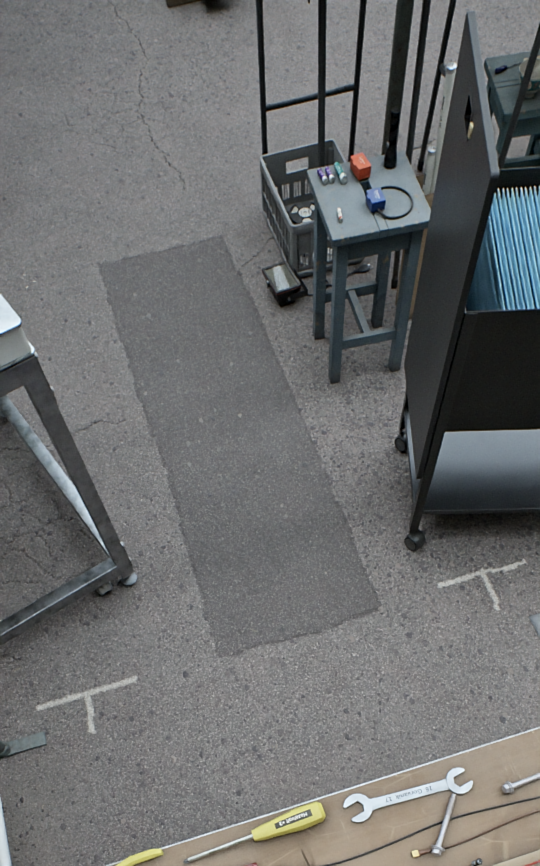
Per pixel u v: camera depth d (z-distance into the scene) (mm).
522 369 1257
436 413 1352
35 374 1122
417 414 1514
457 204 1126
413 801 790
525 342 1201
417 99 1733
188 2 2748
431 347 1347
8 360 1074
